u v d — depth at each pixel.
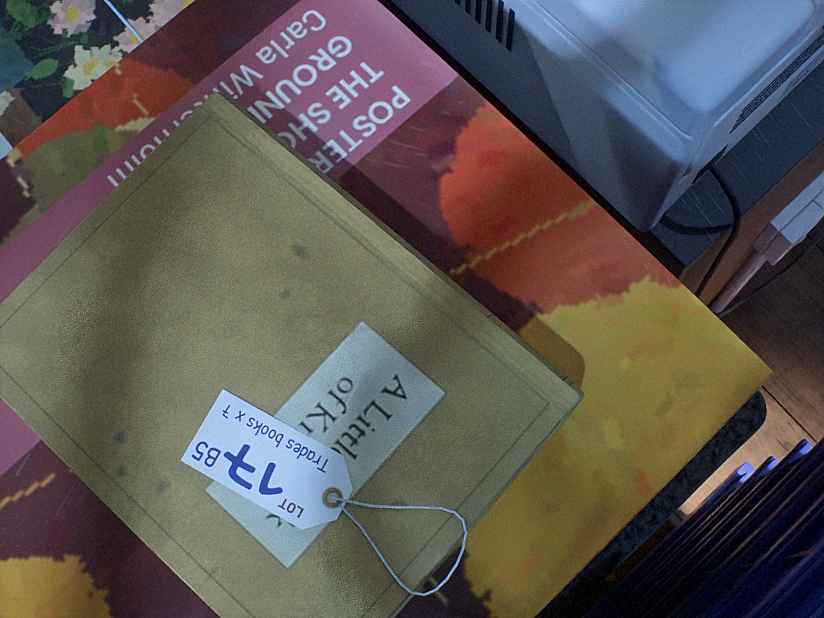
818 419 1.544
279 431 0.388
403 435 0.387
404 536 0.377
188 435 0.389
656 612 0.956
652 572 1.213
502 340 0.396
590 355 0.428
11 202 0.455
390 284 0.404
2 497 0.418
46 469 0.421
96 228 0.414
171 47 0.474
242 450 0.386
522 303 0.435
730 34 0.657
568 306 0.434
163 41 0.475
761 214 1.007
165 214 0.414
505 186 0.450
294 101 0.464
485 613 0.401
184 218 0.414
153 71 0.471
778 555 0.733
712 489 1.520
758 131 0.885
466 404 0.390
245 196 0.415
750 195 0.869
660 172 0.747
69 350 0.400
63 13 0.640
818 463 0.988
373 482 0.382
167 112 0.465
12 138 0.616
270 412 0.391
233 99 0.437
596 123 0.773
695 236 0.860
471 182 0.451
